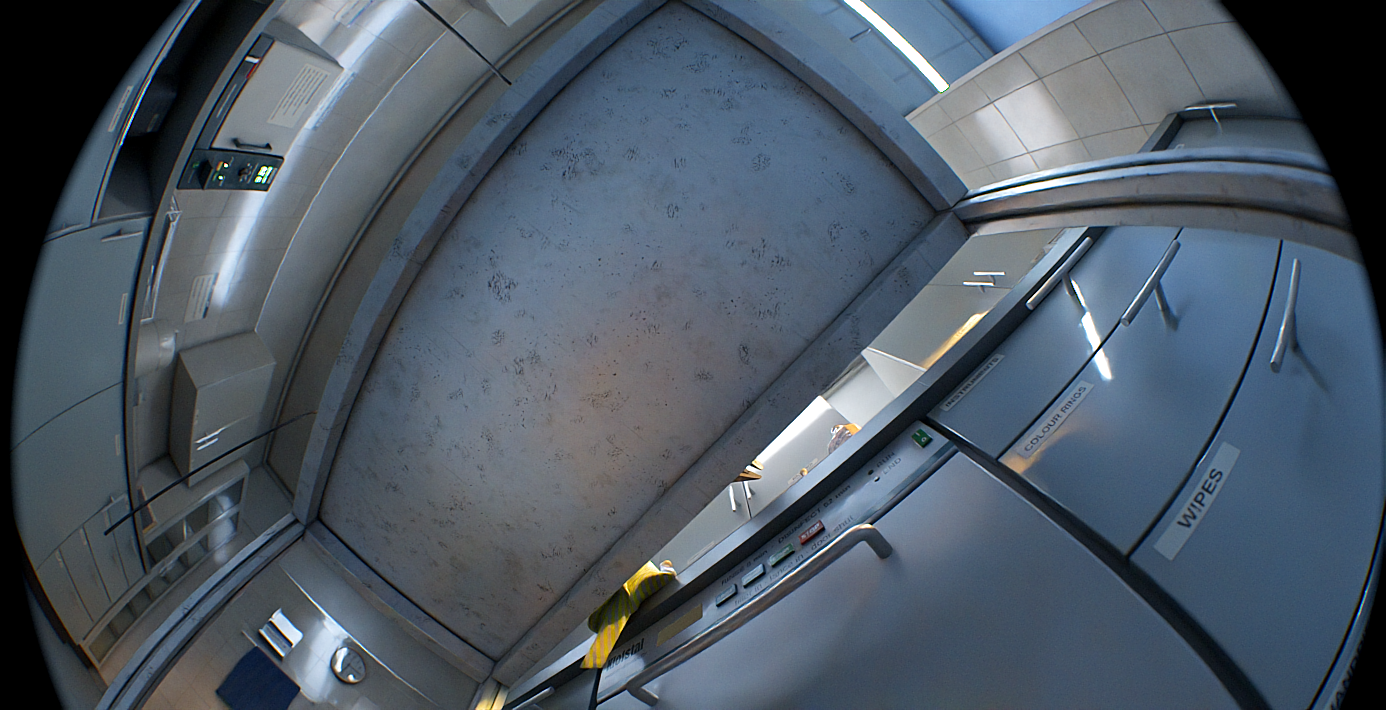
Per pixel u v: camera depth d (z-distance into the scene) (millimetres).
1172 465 182
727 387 470
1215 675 85
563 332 446
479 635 607
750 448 455
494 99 1709
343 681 2043
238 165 483
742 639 444
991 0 1079
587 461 500
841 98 329
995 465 365
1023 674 197
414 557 553
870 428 533
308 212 1361
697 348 455
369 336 403
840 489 522
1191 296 212
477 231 401
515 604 580
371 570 562
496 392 468
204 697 972
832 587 405
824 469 547
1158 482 188
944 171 346
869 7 1444
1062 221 231
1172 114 272
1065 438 294
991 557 285
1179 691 97
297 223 1339
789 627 406
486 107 1725
